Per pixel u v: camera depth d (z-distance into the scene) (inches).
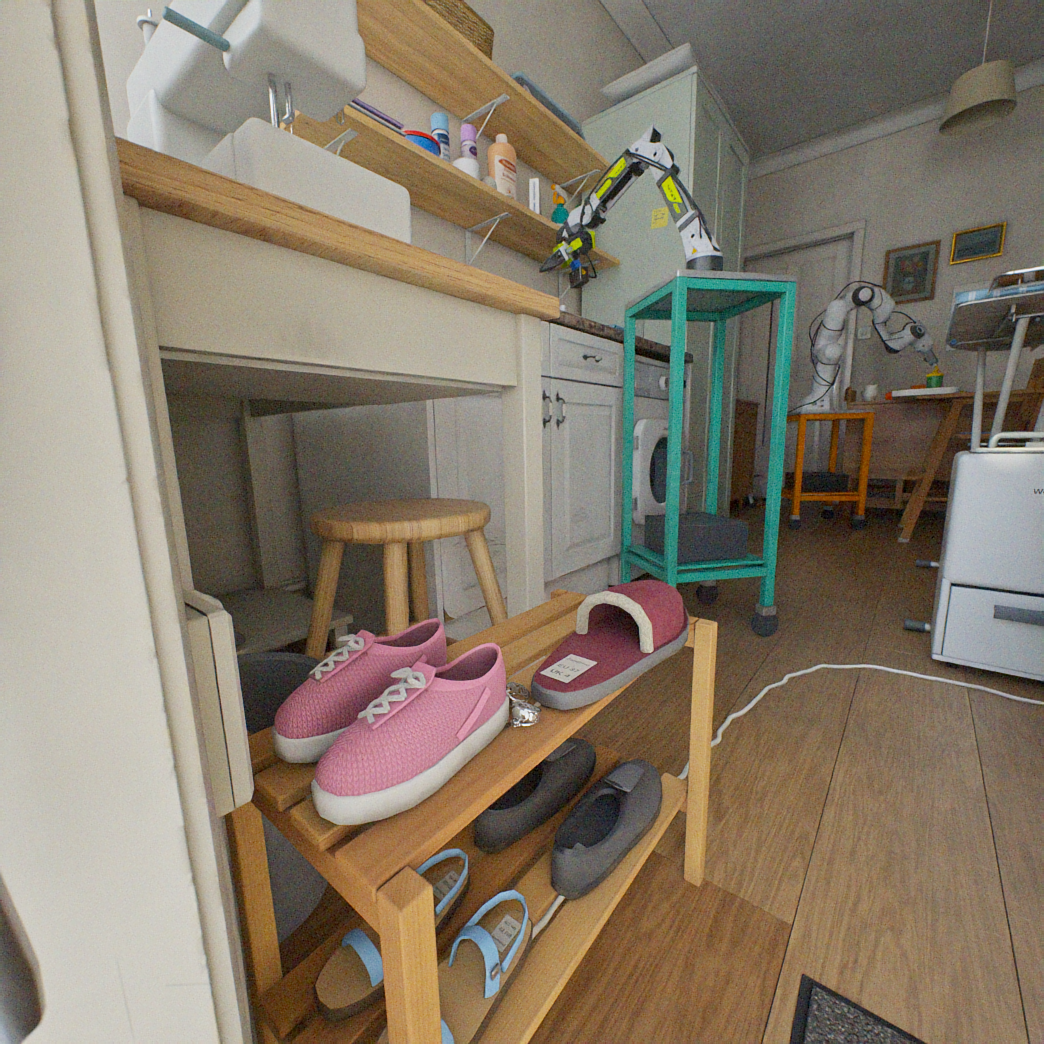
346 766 10.53
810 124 135.85
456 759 12.22
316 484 52.58
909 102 127.67
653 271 85.77
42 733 4.58
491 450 46.20
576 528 59.25
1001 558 41.08
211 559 49.61
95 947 5.05
